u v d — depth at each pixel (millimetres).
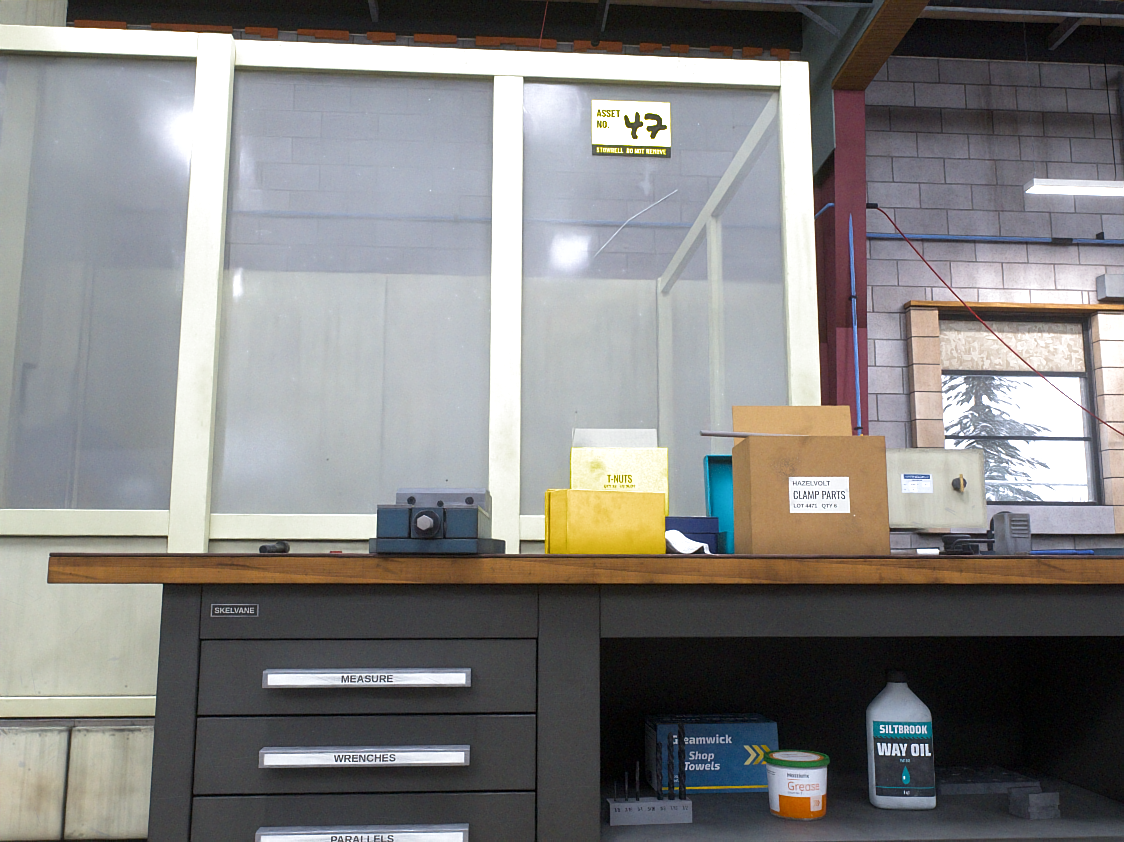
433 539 1466
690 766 1816
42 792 1965
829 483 1644
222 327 4069
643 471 1916
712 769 1819
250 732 1448
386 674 1445
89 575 1431
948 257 7355
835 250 6728
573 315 4186
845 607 1537
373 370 4089
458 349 4128
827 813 1670
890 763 1702
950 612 1548
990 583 1529
